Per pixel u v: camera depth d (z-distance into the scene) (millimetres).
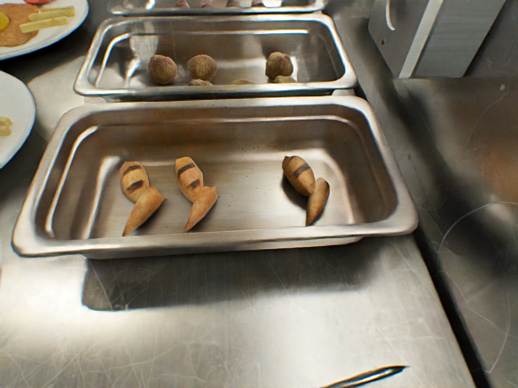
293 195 362
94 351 264
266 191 364
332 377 257
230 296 294
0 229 329
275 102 356
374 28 293
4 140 381
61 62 507
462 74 258
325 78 459
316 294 297
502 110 226
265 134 379
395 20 260
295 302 292
